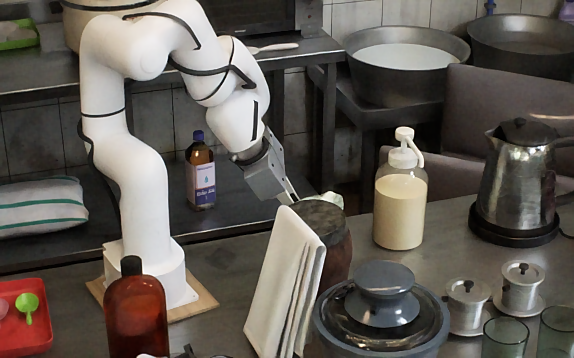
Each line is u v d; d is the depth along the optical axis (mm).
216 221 3183
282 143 3636
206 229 3138
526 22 3703
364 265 1428
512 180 1812
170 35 1482
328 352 1421
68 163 3442
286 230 1499
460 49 3425
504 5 3756
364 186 3291
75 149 3427
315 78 3500
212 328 1625
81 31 2772
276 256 1520
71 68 2814
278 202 3297
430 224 1929
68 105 3344
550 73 3388
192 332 1615
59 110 3341
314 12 3040
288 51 2938
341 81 3511
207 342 1591
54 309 1666
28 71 2794
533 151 1785
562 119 2874
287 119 3662
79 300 1691
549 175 1819
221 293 1716
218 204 3282
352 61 3312
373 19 3592
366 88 3310
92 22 1534
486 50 3426
